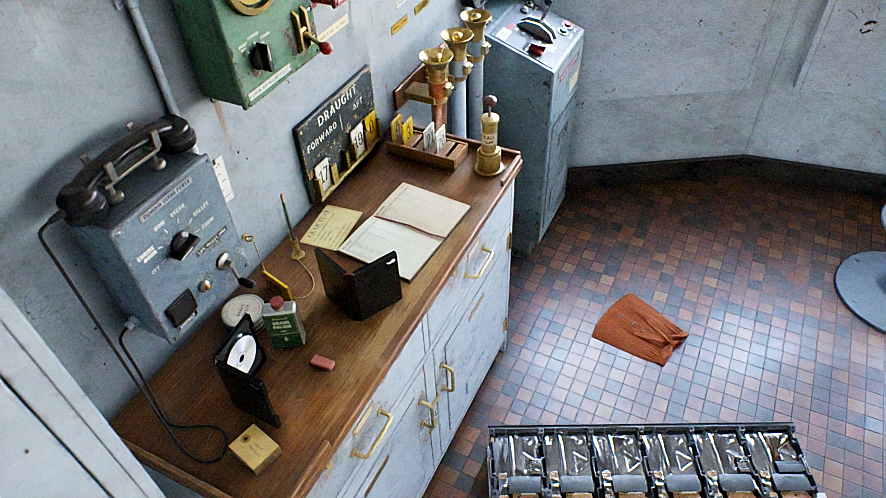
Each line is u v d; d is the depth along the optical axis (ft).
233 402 4.131
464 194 5.632
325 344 4.514
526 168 8.129
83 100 3.336
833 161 9.737
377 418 4.664
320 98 5.237
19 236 3.236
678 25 8.218
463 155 5.947
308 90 5.059
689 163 10.055
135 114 3.652
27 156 3.153
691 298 8.510
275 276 5.004
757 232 9.356
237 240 4.180
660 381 7.615
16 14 2.916
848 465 6.800
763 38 8.439
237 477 3.832
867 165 9.614
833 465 6.805
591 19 8.071
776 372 7.648
